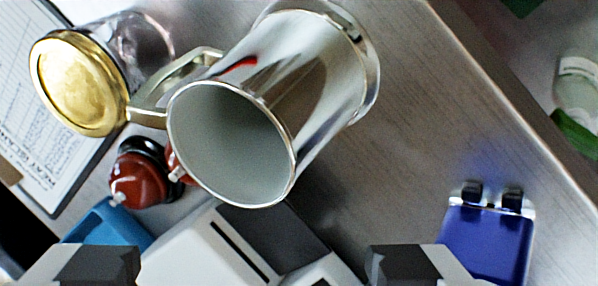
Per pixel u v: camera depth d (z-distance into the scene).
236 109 0.381
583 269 0.381
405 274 0.086
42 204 0.687
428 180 0.400
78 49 0.367
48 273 0.081
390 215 0.436
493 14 0.937
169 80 0.360
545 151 0.347
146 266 0.509
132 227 0.603
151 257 0.497
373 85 0.364
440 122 0.369
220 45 0.419
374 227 0.451
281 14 0.351
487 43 0.361
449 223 0.368
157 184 0.515
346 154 0.422
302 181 0.460
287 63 0.303
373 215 0.444
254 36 0.328
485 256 0.335
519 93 0.357
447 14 0.340
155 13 0.431
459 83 0.347
